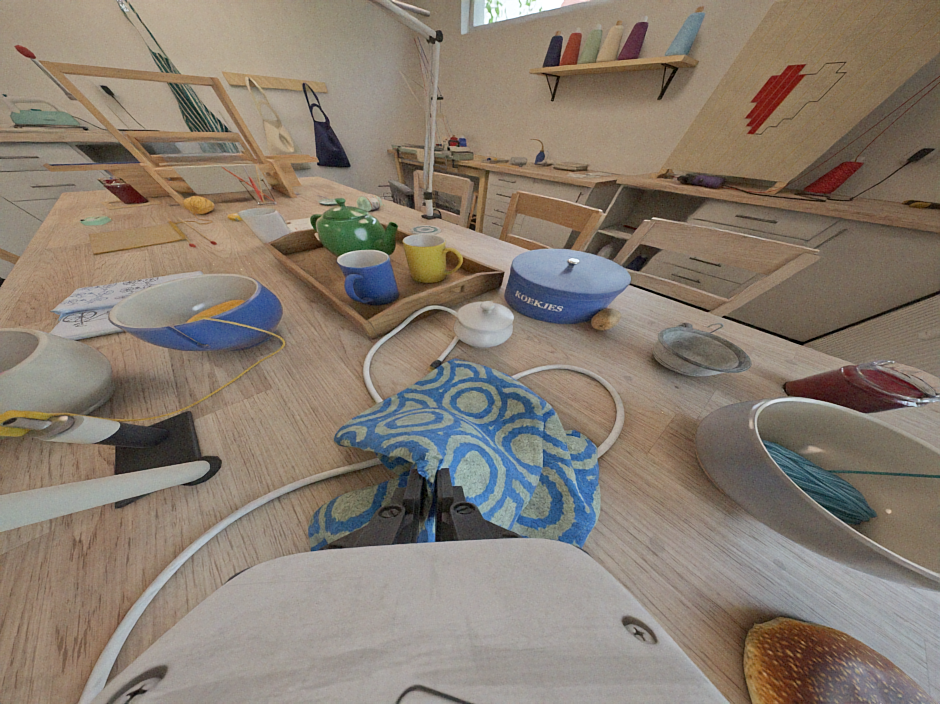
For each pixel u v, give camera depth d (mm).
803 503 147
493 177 1918
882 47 834
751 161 1170
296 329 370
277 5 1611
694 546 192
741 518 207
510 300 426
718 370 272
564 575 55
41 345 216
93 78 1441
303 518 197
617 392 302
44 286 434
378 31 1950
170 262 518
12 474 213
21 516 124
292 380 299
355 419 239
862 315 1102
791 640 145
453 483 149
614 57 1353
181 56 1549
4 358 252
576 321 397
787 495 153
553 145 1920
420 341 360
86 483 149
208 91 1700
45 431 171
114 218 710
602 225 1673
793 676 135
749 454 172
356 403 278
